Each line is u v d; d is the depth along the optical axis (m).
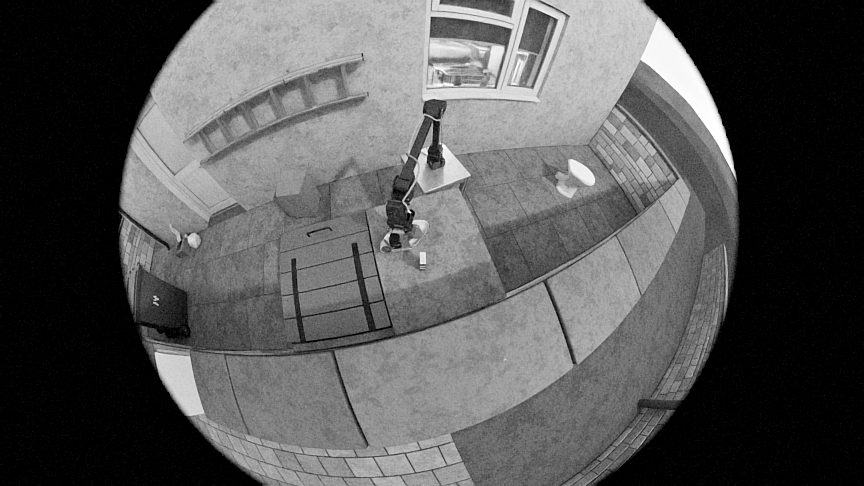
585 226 2.056
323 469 0.631
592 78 1.569
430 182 1.245
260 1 0.332
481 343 0.475
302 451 0.710
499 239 1.909
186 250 1.426
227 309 1.296
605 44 1.042
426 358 0.451
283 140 1.425
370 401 0.377
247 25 0.432
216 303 1.290
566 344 0.462
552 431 0.929
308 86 1.035
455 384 0.416
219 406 0.211
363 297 0.837
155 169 0.657
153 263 1.150
